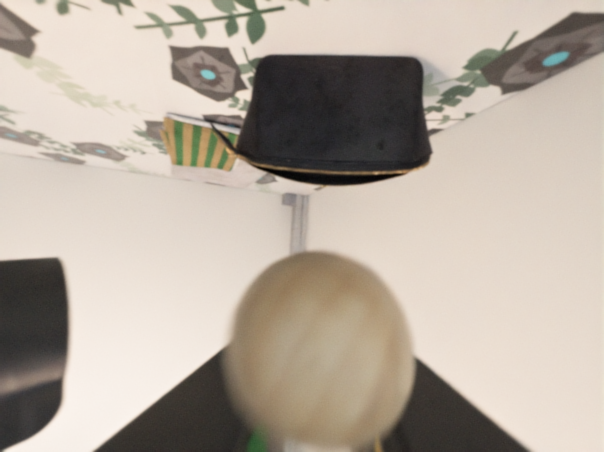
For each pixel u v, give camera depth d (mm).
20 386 96
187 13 223
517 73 268
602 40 225
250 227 816
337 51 254
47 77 323
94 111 398
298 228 831
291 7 212
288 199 830
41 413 103
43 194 638
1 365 89
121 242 688
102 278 666
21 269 102
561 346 242
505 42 232
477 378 308
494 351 294
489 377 296
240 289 787
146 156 581
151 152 554
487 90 296
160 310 706
